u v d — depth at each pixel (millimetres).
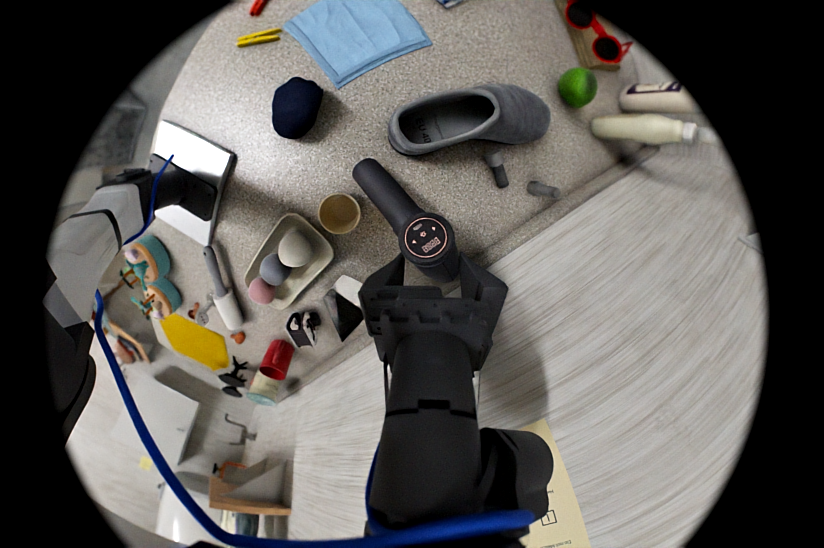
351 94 126
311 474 302
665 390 57
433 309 111
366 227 278
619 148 131
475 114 149
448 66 99
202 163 117
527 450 75
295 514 243
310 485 281
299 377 598
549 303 204
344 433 321
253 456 618
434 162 213
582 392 126
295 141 159
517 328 222
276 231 238
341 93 122
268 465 458
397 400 87
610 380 109
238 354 470
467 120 157
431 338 111
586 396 121
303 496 270
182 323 333
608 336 129
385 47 74
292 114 107
